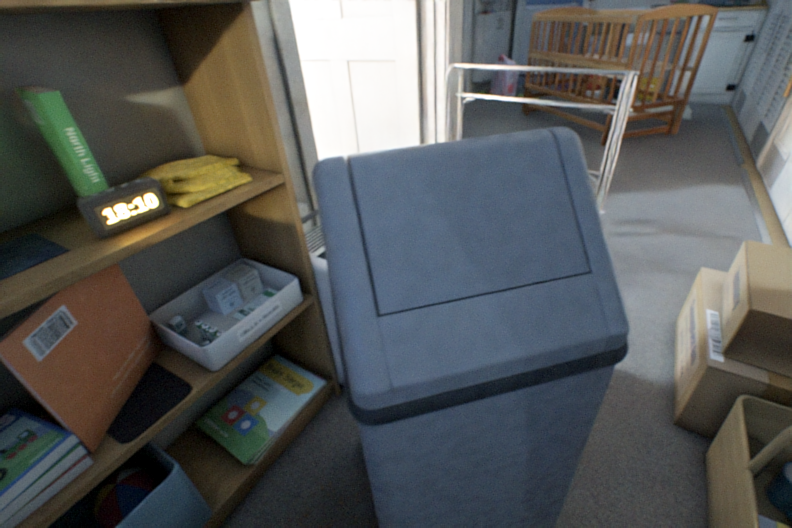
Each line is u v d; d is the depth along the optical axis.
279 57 1.014
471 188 0.453
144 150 0.770
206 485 0.901
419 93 1.912
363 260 0.421
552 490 0.657
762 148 2.467
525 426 0.518
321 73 2.107
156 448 0.769
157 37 0.740
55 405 0.573
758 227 1.869
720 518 0.794
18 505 0.543
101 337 0.667
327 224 0.428
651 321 1.380
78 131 0.548
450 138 2.020
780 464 0.901
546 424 0.529
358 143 2.232
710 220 1.954
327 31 1.951
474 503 0.608
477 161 0.459
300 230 0.860
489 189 0.457
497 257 0.446
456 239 0.441
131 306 0.745
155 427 0.673
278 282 0.961
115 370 0.694
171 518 0.745
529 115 3.871
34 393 0.547
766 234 1.813
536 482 0.623
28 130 0.617
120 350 0.709
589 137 3.181
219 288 0.891
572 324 0.448
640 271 1.629
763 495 0.886
